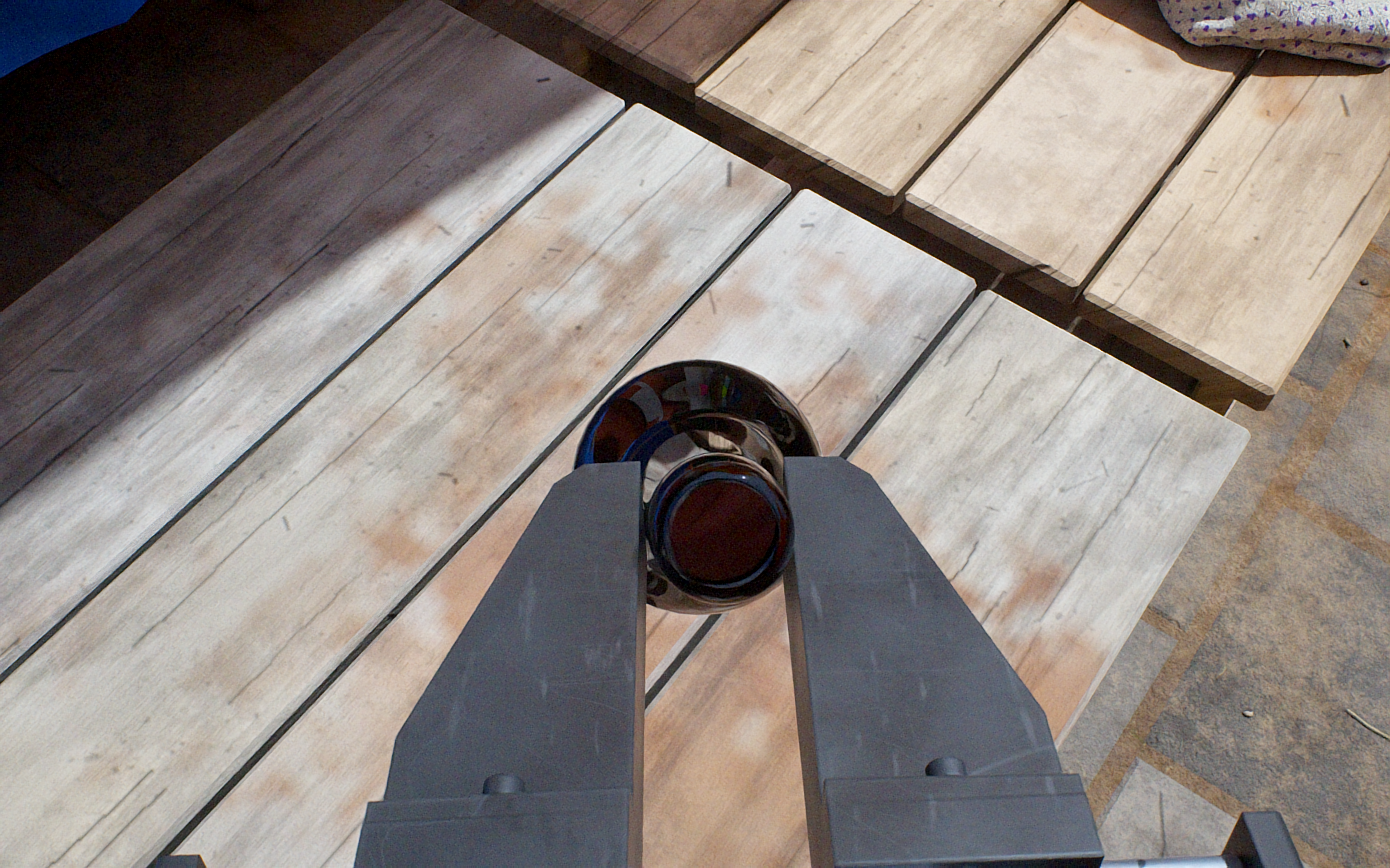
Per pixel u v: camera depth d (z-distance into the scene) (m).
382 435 0.579
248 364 0.601
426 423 0.582
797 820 0.487
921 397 0.589
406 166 0.668
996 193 0.696
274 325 0.613
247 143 0.677
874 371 0.597
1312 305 0.655
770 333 0.609
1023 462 0.571
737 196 0.655
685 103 0.880
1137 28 0.766
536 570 0.200
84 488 0.565
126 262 0.634
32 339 0.609
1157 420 0.582
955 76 0.745
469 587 0.538
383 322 0.616
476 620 0.193
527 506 0.559
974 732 0.177
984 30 0.766
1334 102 0.733
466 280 0.626
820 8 0.776
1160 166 0.706
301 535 0.552
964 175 0.703
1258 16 0.723
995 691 0.182
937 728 0.177
